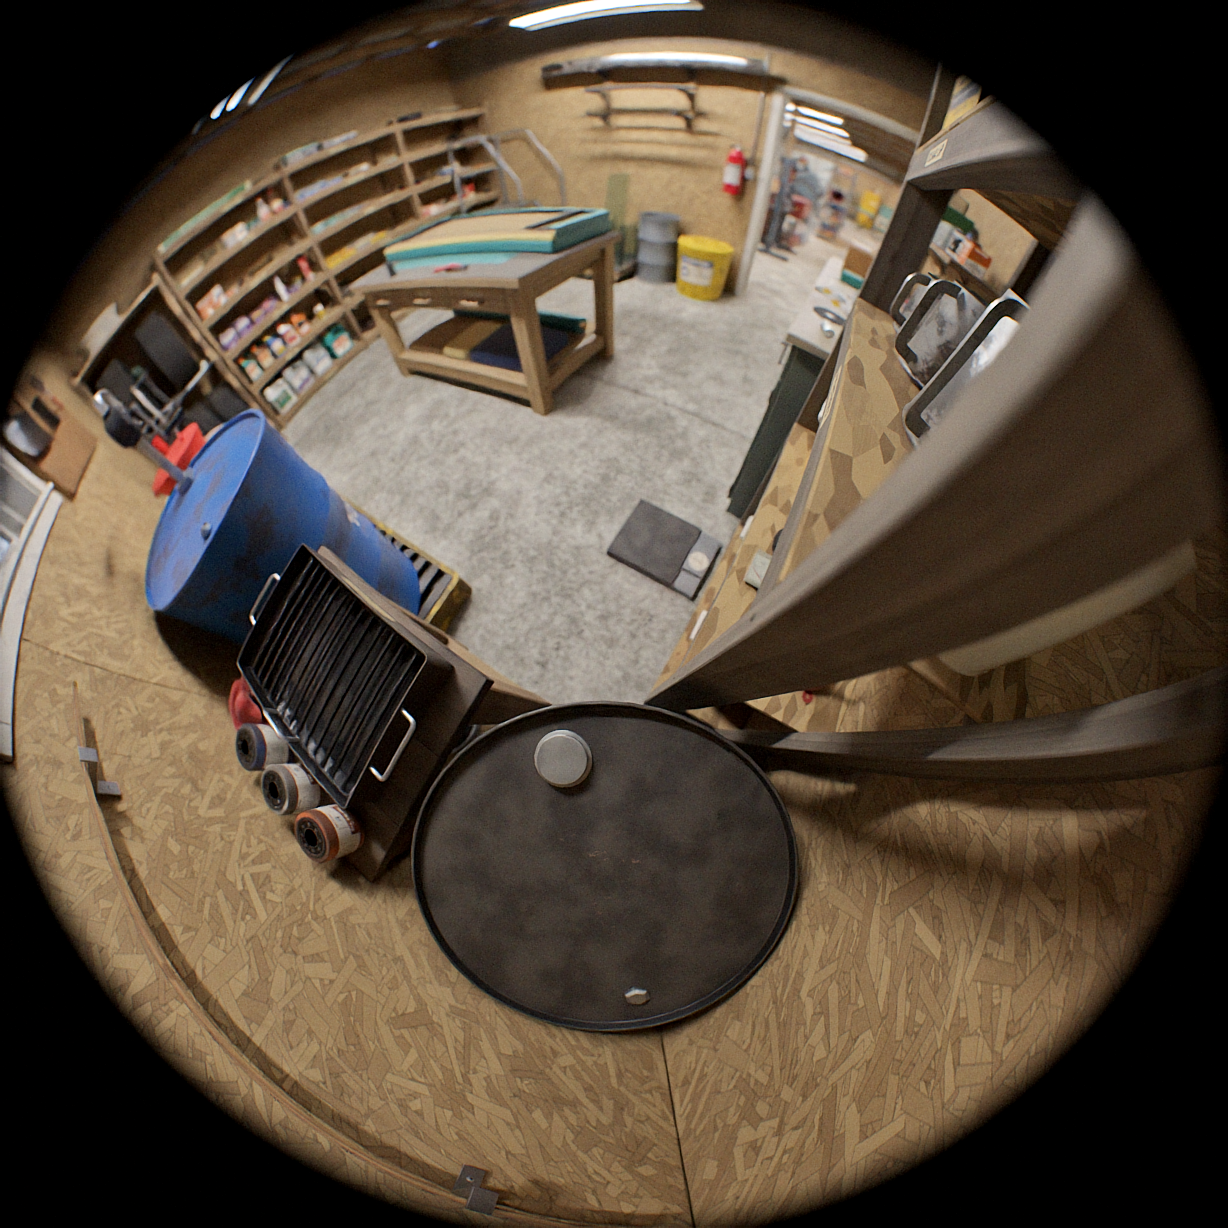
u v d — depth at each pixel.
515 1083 0.166
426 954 0.356
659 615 1.422
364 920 0.343
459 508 1.593
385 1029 0.168
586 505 1.583
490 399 1.837
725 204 1.550
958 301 0.208
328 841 0.367
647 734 0.473
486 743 0.512
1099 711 0.082
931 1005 0.091
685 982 0.343
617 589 1.457
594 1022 0.314
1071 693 0.149
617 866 0.414
